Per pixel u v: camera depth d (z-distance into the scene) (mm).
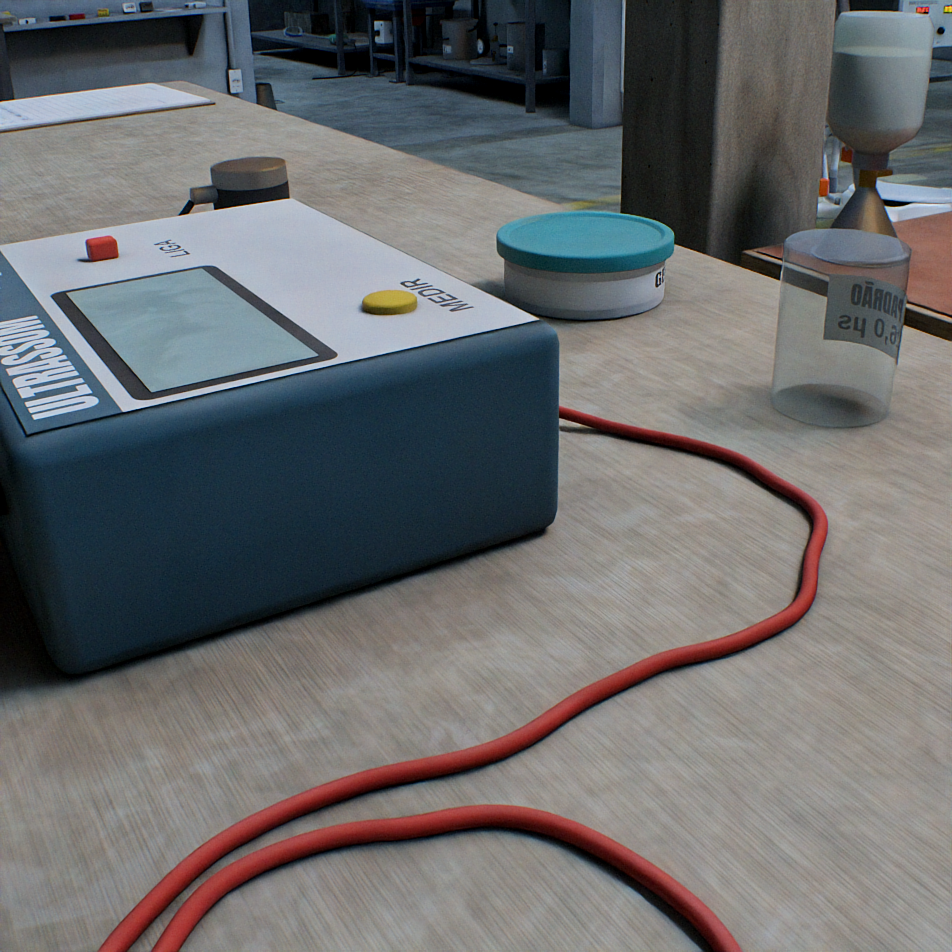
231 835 258
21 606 354
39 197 889
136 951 233
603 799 273
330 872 253
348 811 271
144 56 4629
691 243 2293
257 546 329
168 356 336
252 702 309
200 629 330
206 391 311
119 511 303
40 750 292
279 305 378
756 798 271
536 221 636
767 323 576
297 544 336
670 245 590
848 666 317
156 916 240
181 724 301
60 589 303
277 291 392
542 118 6228
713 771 280
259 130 1132
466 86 7448
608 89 5846
